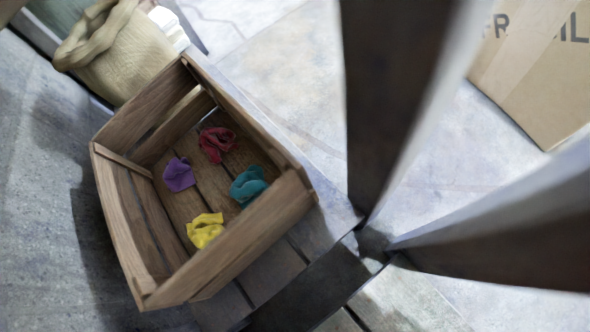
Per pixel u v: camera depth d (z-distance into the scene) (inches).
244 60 34.93
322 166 24.97
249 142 18.06
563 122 15.68
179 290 9.46
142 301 8.54
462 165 21.56
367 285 12.75
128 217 12.31
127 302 12.86
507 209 4.13
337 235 14.37
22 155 11.66
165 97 16.22
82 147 19.62
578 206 1.99
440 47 2.55
